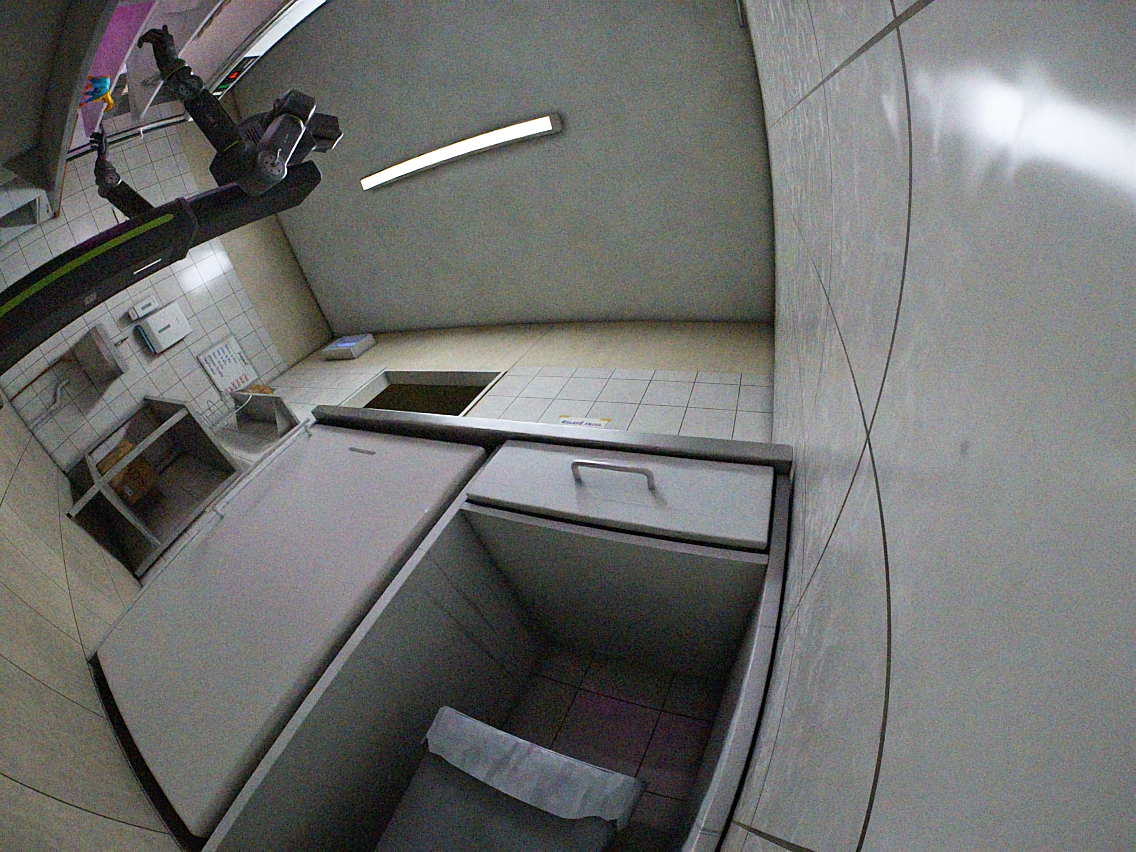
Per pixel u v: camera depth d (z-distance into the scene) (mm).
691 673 807
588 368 2110
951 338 92
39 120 376
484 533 661
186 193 2153
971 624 61
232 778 284
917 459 116
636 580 580
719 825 229
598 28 1386
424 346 2916
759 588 483
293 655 436
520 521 586
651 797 616
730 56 1299
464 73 1740
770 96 759
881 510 148
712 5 1136
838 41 134
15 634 254
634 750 714
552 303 2647
